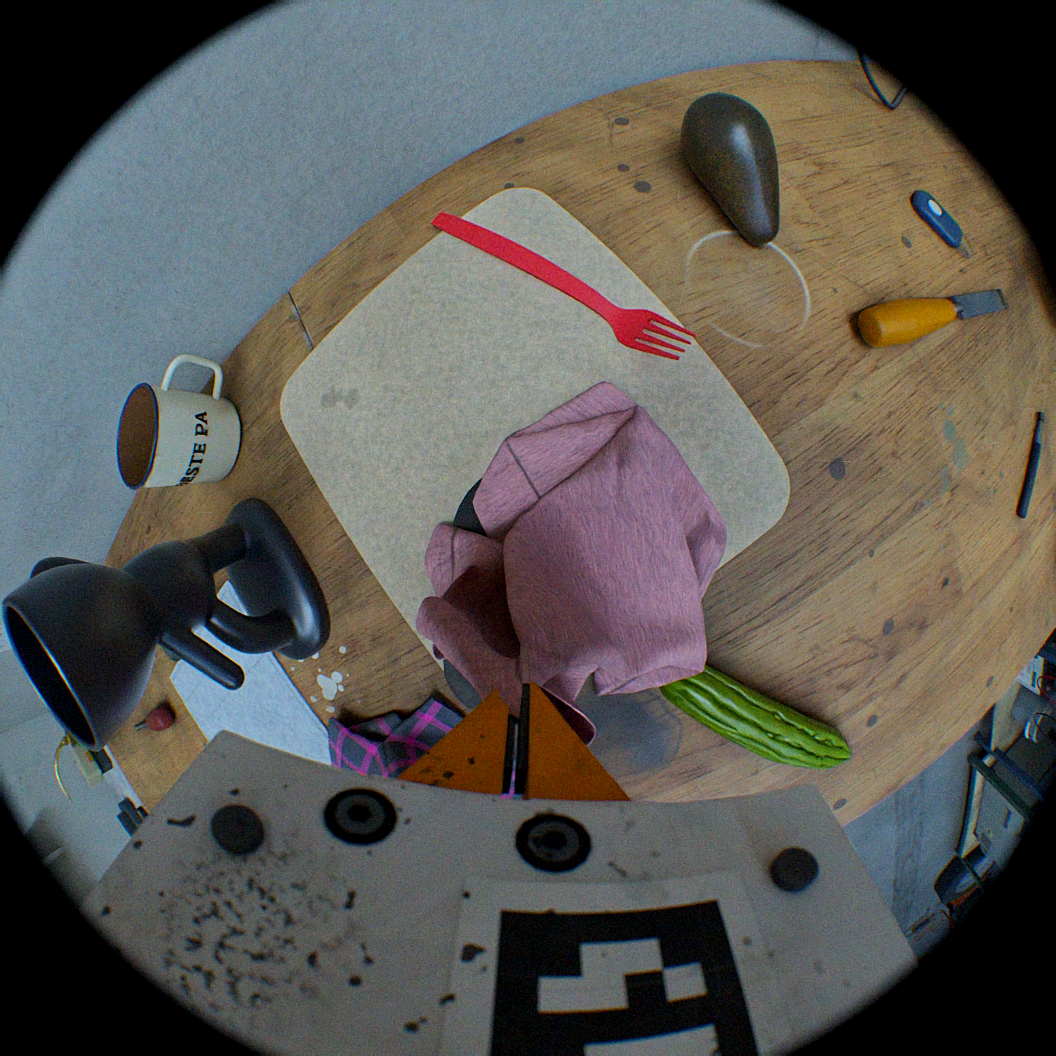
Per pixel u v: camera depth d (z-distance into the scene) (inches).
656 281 8.62
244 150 5.27
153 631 6.31
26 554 9.28
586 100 8.03
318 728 12.05
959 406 6.95
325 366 10.46
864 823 40.38
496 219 9.04
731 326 8.40
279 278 10.50
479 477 9.92
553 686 7.19
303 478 11.11
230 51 2.31
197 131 3.81
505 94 7.40
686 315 8.60
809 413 8.25
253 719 12.85
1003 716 27.76
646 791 10.12
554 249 8.88
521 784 3.05
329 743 11.35
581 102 8.06
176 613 7.19
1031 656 6.48
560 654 5.10
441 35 4.53
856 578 8.38
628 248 8.63
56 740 22.44
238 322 10.99
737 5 3.58
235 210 6.87
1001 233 4.65
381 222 9.77
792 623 8.87
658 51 6.32
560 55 6.20
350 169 7.98
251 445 11.45
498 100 7.58
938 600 7.74
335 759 11.35
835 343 7.81
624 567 8.59
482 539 9.01
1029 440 6.05
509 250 8.87
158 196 4.64
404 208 9.59
